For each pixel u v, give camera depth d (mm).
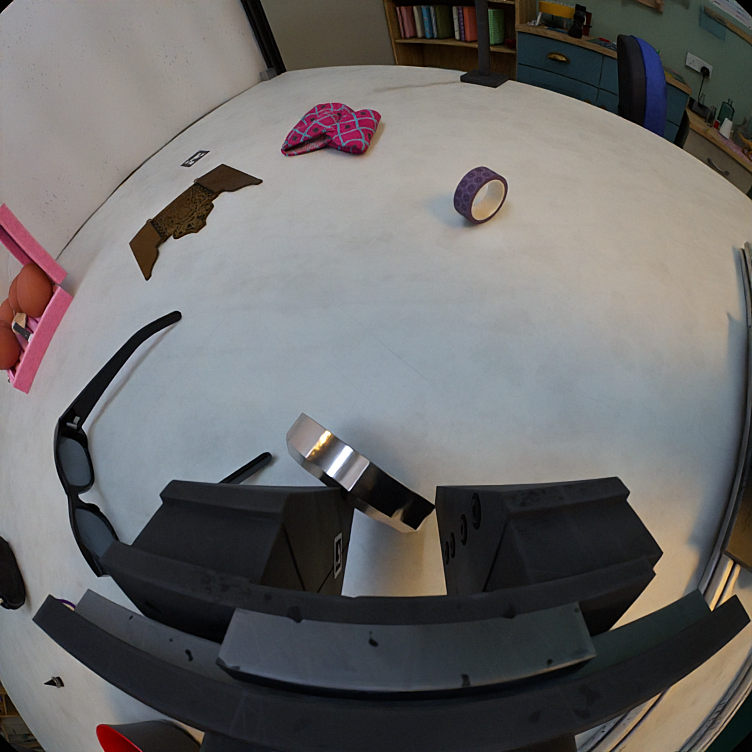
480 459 161
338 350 200
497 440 163
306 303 220
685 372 151
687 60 434
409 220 236
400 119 315
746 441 115
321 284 224
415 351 191
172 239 295
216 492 51
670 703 61
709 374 146
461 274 207
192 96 457
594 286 187
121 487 190
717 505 113
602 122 278
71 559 171
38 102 186
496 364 179
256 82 540
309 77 475
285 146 302
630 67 280
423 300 204
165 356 228
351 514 127
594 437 152
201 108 495
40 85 164
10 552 174
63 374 257
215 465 185
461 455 164
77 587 159
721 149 509
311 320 213
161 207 339
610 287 185
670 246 189
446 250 218
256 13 369
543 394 168
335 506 93
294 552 52
